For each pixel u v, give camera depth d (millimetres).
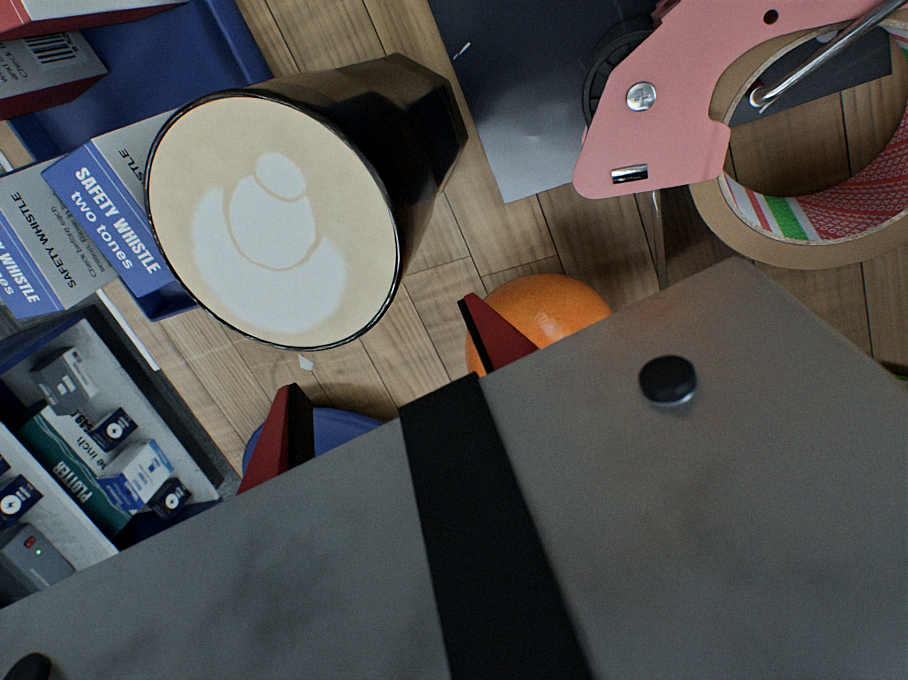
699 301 76
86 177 247
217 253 206
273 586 72
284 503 81
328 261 198
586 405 71
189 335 420
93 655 76
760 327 69
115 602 81
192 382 444
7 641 84
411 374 394
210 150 187
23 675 75
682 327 74
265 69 305
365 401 415
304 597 69
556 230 321
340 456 83
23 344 1522
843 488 53
